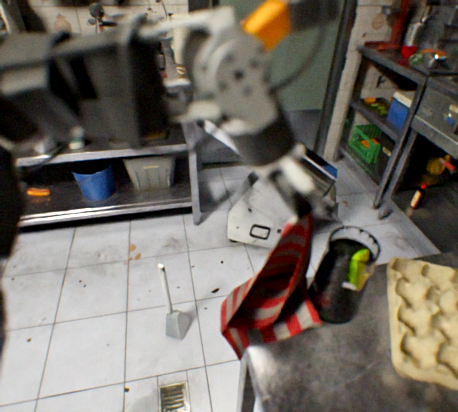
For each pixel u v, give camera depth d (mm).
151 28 225
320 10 230
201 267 1748
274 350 479
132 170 1794
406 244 1920
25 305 1533
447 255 637
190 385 1277
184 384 1279
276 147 276
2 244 241
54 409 1193
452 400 428
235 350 526
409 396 432
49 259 1759
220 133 1629
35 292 1592
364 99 2292
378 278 588
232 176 2430
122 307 1543
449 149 1465
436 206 1894
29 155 1546
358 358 472
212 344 1413
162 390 1258
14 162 299
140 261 1769
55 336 1417
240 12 1889
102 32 254
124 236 1914
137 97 242
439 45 1550
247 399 779
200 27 241
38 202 1827
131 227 1975
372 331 506
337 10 234
